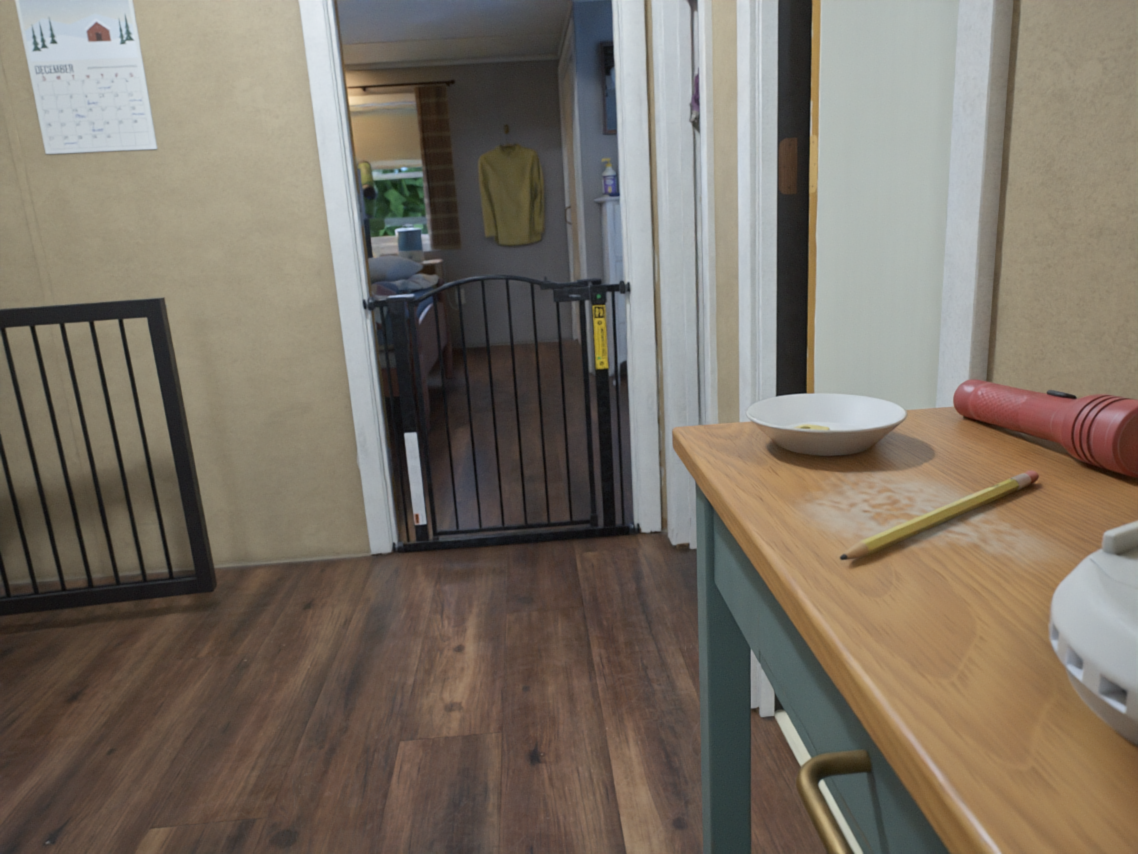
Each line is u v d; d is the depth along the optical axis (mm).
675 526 2338
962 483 471
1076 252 572
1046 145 595
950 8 1226
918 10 1223
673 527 2338
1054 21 577
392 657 1848
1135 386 525
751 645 517
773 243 1327
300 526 2404
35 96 2073
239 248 2199
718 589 620
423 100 5950
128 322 2230
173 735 1606
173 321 2236
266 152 2142
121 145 2114
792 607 357
